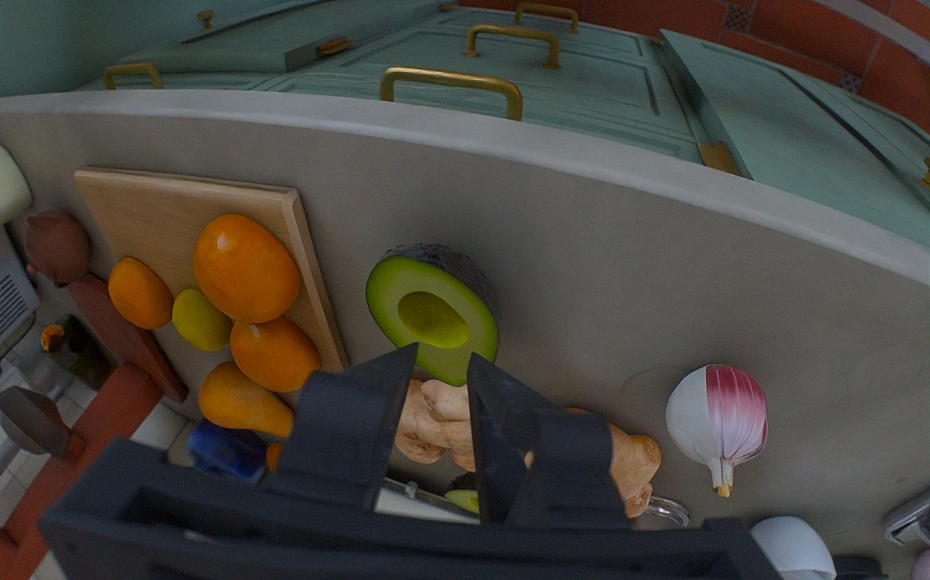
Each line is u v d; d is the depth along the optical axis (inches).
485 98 13.66
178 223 9.85
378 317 8.46
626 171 6.54
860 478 9.41
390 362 5.17
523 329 9.43
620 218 6.90
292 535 2.55
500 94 14.09
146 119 8.53
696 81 15.69
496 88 10.65
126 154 9.64
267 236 8.73
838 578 12.76
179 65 16.60
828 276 6.13
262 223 8.79
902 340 6.25
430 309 8.67
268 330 10.59
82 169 10.30
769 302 6.92
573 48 21.38
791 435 9.08
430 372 9.48
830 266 6.00
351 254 9.50
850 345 6.81
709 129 13.12
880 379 7.03
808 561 9.72
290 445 3.14
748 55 25.91
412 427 11.10
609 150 7.09
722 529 3.20
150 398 20.26
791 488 10.67
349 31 18.86
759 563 2.81
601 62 19.46
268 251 8.65
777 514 11.95
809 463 9.62
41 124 10.02
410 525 2.78
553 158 6.69
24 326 30.46
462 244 8.34
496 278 8.67
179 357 18.43
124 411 18.40
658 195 6.39
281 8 26.22
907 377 6.71
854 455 8.84
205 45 17.48
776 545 10.72
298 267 9.41
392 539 2.63
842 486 9.90
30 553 12.48
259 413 15.03
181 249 10.63
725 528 3.22
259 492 2.68
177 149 8.92
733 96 14.84
